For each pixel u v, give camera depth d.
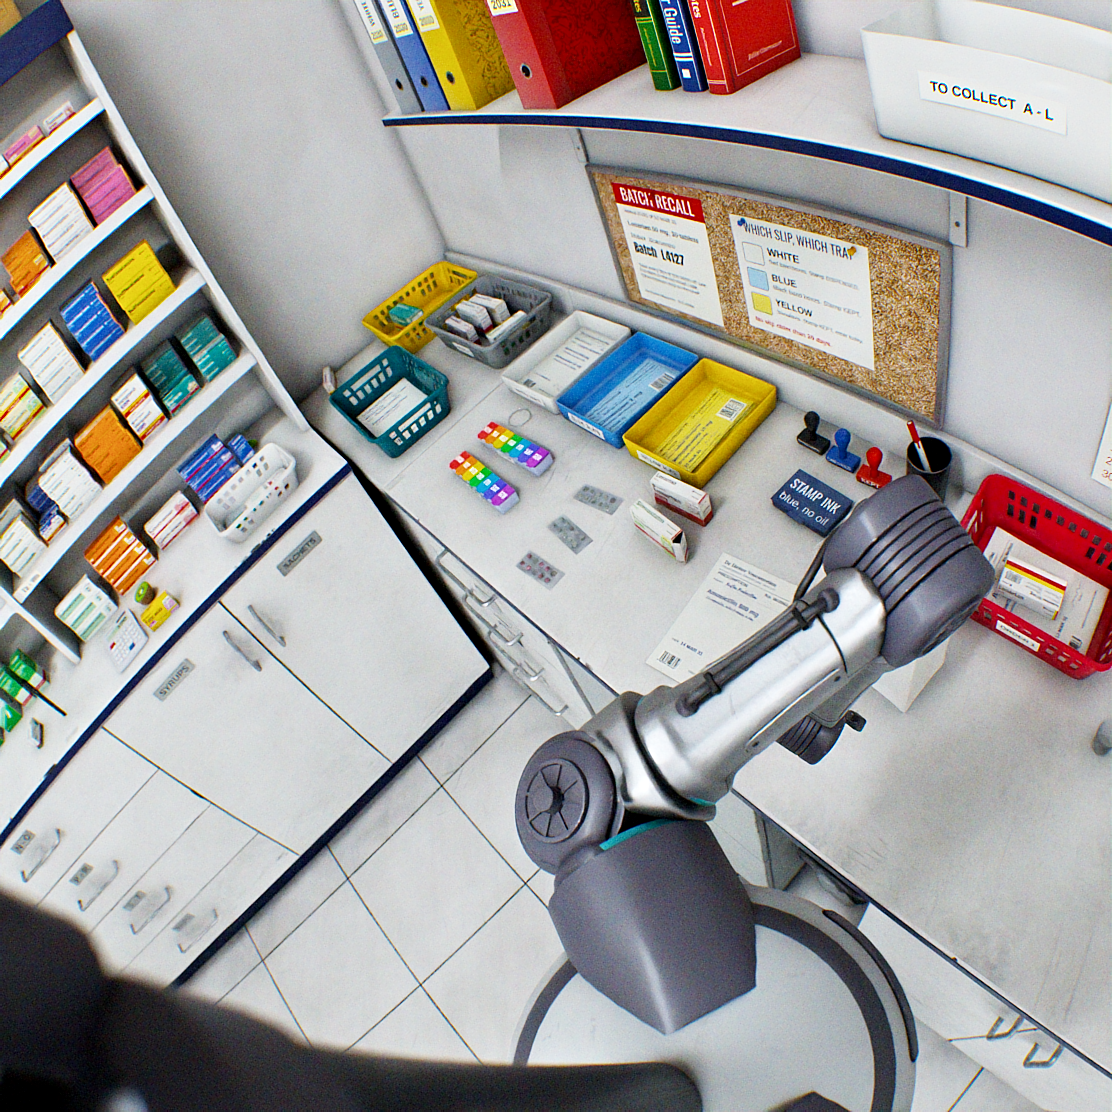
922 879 0.702
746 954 0.320
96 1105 0.055
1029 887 0.641
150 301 1.220
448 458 1.427
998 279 0.727
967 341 0.835
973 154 0.447
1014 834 0.686
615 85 0.780
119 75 1.078
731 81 0.648
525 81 0.772
